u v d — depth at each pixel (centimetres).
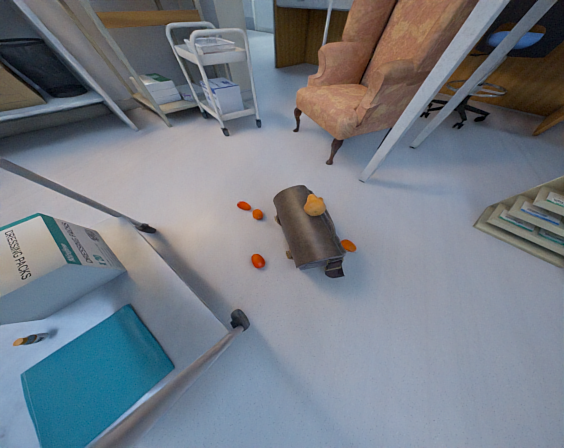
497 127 147.2
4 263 35.7
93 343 39.1
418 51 66.3
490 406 47.4
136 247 54.1
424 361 53.1
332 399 47.9
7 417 32.5
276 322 58.9
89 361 37.2
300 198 60.8
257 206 90.5
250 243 77.2
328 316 60.2
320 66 100.6
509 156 121.0
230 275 68.5
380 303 62.9
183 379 20.4
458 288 66.4
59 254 37.0
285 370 51.5
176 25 99.0
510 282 68.0
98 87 107.3
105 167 108.8
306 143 128.5
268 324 58.5
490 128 146.0
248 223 83.8
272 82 213.3
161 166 110.0
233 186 99.5
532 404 47.8
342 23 207.1
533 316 60.8
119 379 35.5
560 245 71.6
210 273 68.9
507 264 72.5
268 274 68.9
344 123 85.0
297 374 51.0
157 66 150.9
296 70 246.7
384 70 68.5
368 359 53.2
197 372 23.1
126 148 122.0
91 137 130.4
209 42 105.7
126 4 119.0
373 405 47.3
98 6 113.3
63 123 141.5
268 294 64.3
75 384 35.0
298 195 61.7
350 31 89.2
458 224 84.8
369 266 71.3
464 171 110.2
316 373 51.2
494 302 63.5
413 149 125.1
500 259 73.8
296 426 44.9
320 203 51.3
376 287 66.3
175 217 85.6
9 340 39.5
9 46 88.8
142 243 55.0
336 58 93.6
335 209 89.8
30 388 34.5
